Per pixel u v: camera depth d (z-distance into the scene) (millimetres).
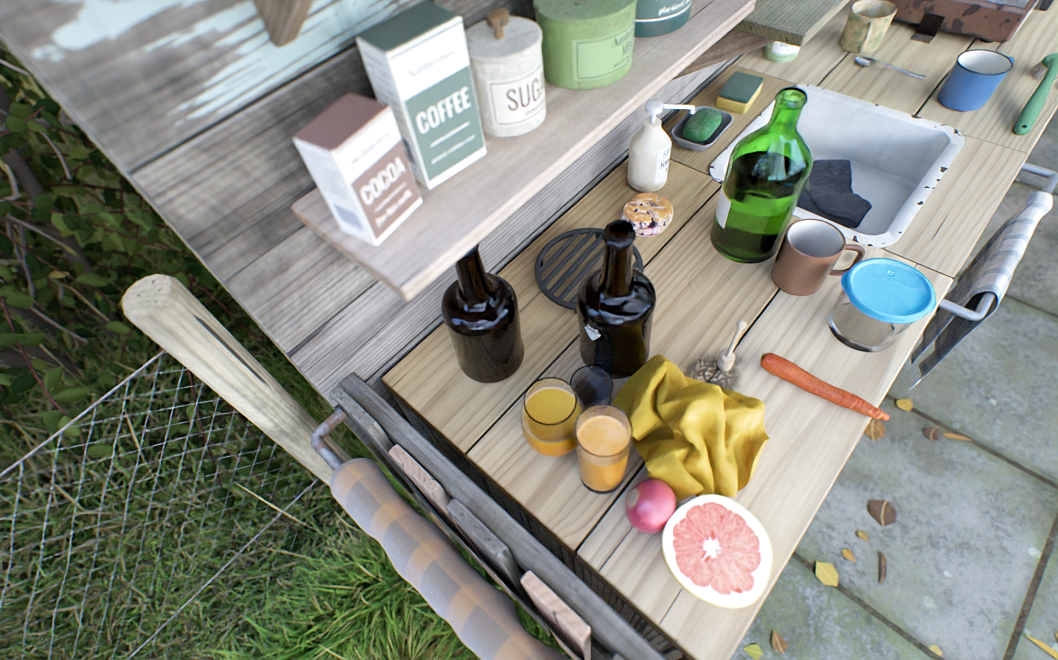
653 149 923
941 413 1577
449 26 450
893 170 1111
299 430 892
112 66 392
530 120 571
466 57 480
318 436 760
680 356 787
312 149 430
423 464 680
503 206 521
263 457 1586
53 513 1564
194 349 667
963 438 1525
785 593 1352
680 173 1017
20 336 1216
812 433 699
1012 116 1011
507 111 553
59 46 365
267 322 616
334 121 439
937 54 1150
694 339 802
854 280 723
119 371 1590
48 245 1600
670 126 1104
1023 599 1294
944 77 1109
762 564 573
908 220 888
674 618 594
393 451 675
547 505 682
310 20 480
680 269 882
